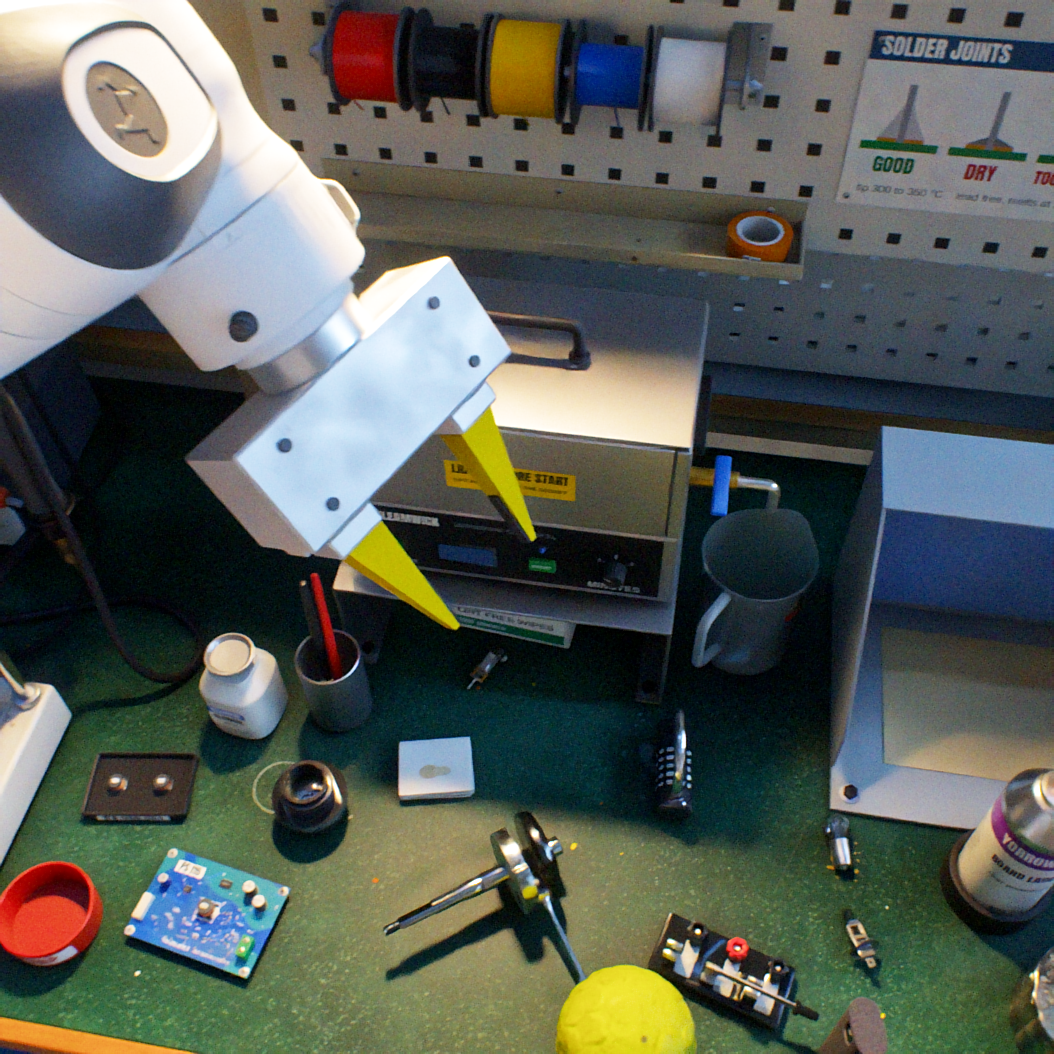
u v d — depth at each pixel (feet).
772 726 3.371
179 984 2.932
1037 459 3.058
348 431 1.608
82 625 3.624
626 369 2.811
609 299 2.973
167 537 3.840
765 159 2.998
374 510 1.692
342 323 1.590
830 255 3.412
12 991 2.927
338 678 3.294
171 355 4.260
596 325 2.912
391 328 1.643
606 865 3.114
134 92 1.205
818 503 3.896
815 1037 2.834
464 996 2.905
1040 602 3.447
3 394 2.703
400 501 2.983
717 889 3.069
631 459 2.704
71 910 3.042
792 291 3.539
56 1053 2.872
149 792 3.249
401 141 3.144
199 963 2.965
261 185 1.457
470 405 1.788
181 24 1.401
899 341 3.620
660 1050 2.587
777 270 3.020
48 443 3.804
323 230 1.523
